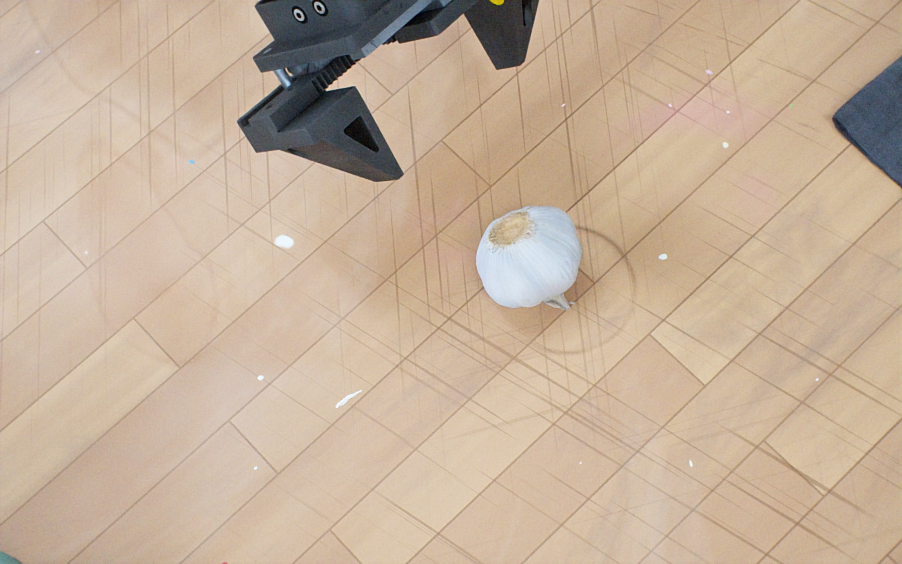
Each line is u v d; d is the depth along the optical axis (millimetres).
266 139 617
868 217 709
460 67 751
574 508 669
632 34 751
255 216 729
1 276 727
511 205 723
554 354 695
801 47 743
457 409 689
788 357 687
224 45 764
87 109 756
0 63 768
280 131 607
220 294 716
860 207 711
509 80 747
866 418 675
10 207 739
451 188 728
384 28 588
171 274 721
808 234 708
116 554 675
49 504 685
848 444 671
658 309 699
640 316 699
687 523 664
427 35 611
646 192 721
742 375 686
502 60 679
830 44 742
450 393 691
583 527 666
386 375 696
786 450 672
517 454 679
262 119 609
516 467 677
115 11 775
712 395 683
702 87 738
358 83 751
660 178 723
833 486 665
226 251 724
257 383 699
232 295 716
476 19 672
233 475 684
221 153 743
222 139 745
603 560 660
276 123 606
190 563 671
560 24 756
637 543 662
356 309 709
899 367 682
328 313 709
